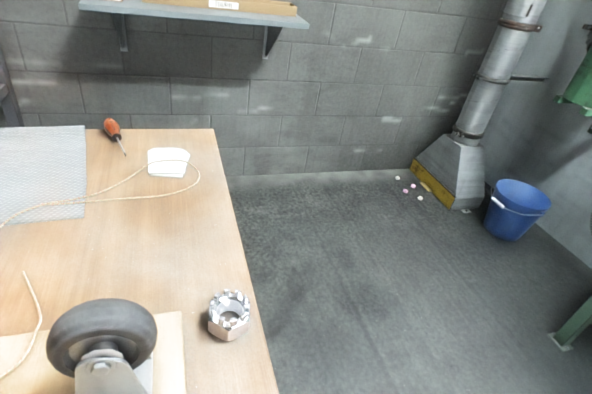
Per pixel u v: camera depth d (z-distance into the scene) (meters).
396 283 1.674
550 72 2.105
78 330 0.258
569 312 1.672
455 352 1.419
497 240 2.043
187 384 0.362
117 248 0.494
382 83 2.128
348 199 2.176
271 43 1.715
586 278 1.881
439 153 2.300
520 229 1.984
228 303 0.429
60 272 0.450
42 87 1.646
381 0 1.845
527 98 2.248
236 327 0.397
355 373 1.294
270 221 1.912
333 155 2.336
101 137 0.725
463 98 2.361
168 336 0.379
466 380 1.329
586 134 1.939
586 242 1.967
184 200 0.598
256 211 1.965
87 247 0.489
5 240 0.479
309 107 2.086
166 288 0.452
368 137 2.330
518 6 1.759
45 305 0.411
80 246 0.488
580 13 1.938
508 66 1.899
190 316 0.425
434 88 2.251
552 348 1.496
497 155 2.476
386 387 1.267
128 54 1.666
